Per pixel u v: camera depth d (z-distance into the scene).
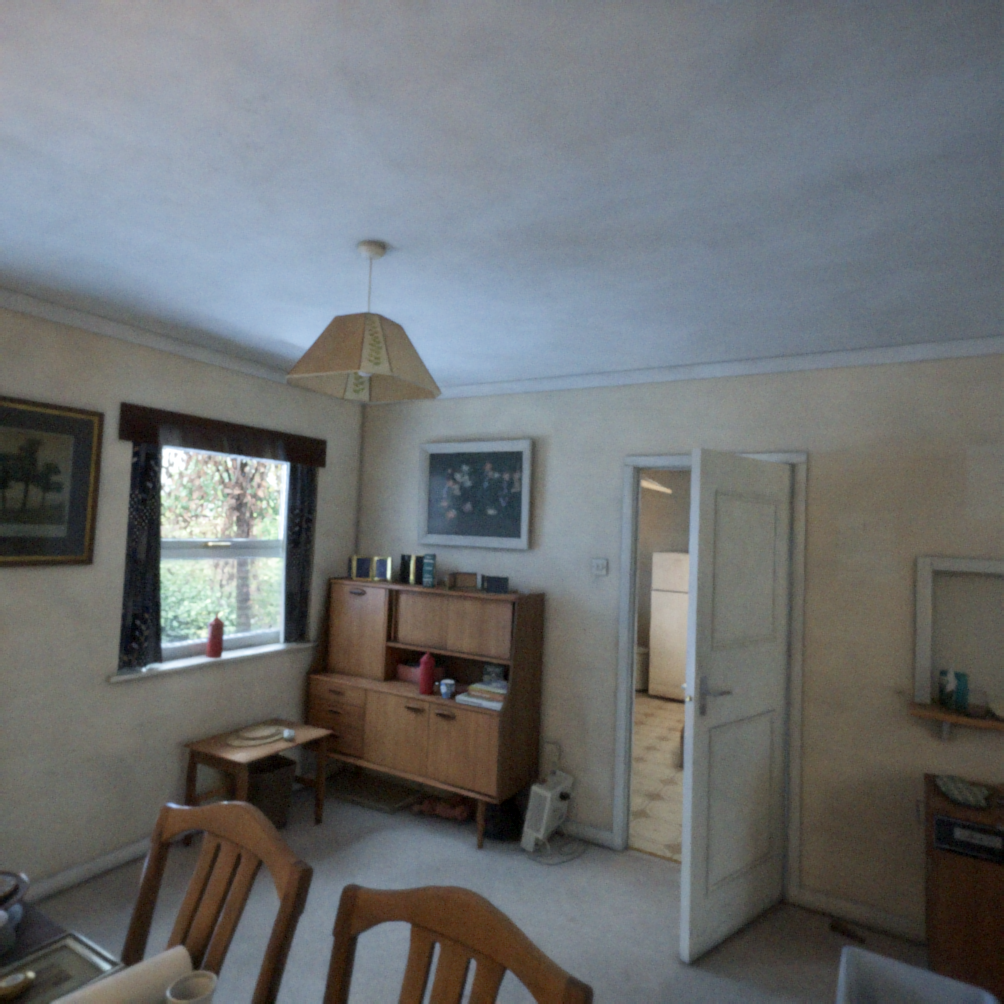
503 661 3.497
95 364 2.990
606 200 1.730
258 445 3.734
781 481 3.059
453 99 1.352
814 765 3.018
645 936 2.728
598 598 3.576
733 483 2.787
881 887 2.871
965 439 2.802
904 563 2.885
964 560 2.770
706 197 1.697
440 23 1.154
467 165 1.591
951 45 1.170
